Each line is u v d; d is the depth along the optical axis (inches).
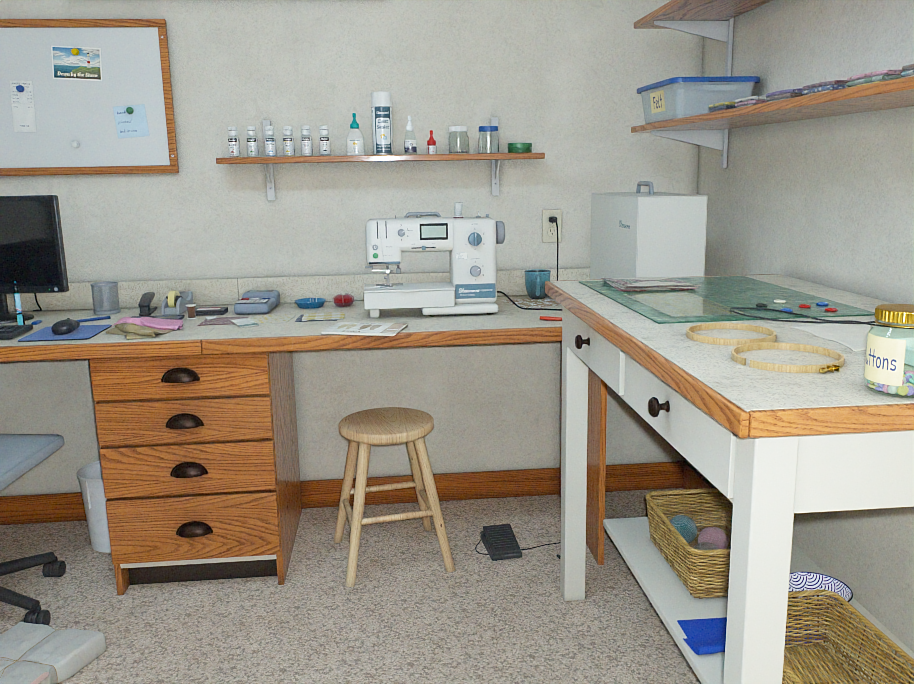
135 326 89.82
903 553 70.09
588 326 74.16
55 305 107.34
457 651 81.35
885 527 72.52
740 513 43.48
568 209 112.05
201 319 98.87
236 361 88.50
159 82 103.21
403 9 104.78
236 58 104.03
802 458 42.20
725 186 103.74
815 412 39.60
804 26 83.14
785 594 43.28
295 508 108.42
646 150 111.45
